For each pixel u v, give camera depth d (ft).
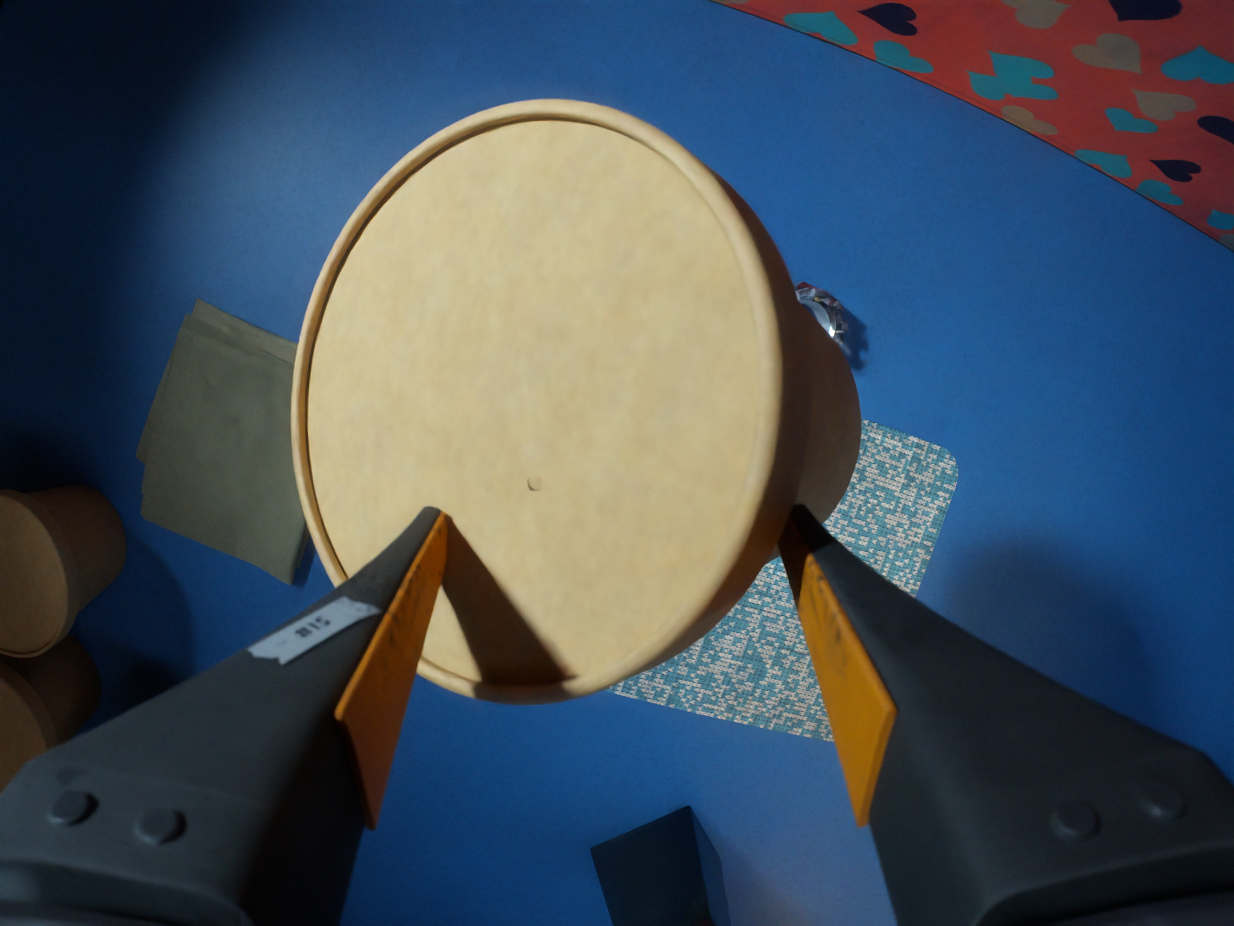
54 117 1.409
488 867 1.758
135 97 1.427
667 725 1.739
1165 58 1.059
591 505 0.400
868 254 1.625
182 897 0.172
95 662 1.600
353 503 0.487
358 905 1.749
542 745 1.720
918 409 1.684
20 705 1.266
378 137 1.501
